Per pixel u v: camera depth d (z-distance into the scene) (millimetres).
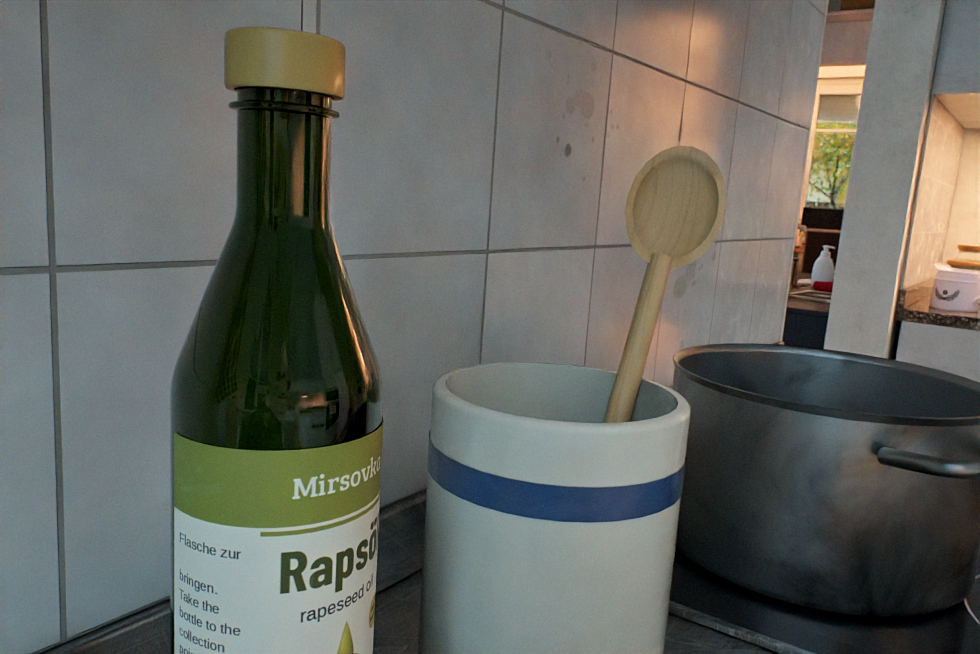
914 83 1985
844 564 462
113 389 317
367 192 416
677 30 700
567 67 560
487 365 412
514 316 554
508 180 522
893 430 446
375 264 430
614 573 328
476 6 467
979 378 2022
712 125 804
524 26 509
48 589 309
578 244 613
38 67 276
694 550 518
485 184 501
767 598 485
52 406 299
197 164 332
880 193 2054
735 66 831
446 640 352
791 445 464
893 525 456
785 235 1091
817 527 463
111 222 306
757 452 476
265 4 348
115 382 318
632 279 705
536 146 543
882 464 441
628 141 656
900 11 1986
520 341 566
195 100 327
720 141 830
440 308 483
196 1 321
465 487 334
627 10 619
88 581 322
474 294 510
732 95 837
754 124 910
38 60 276
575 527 320
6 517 291
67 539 312
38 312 289
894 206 2039
